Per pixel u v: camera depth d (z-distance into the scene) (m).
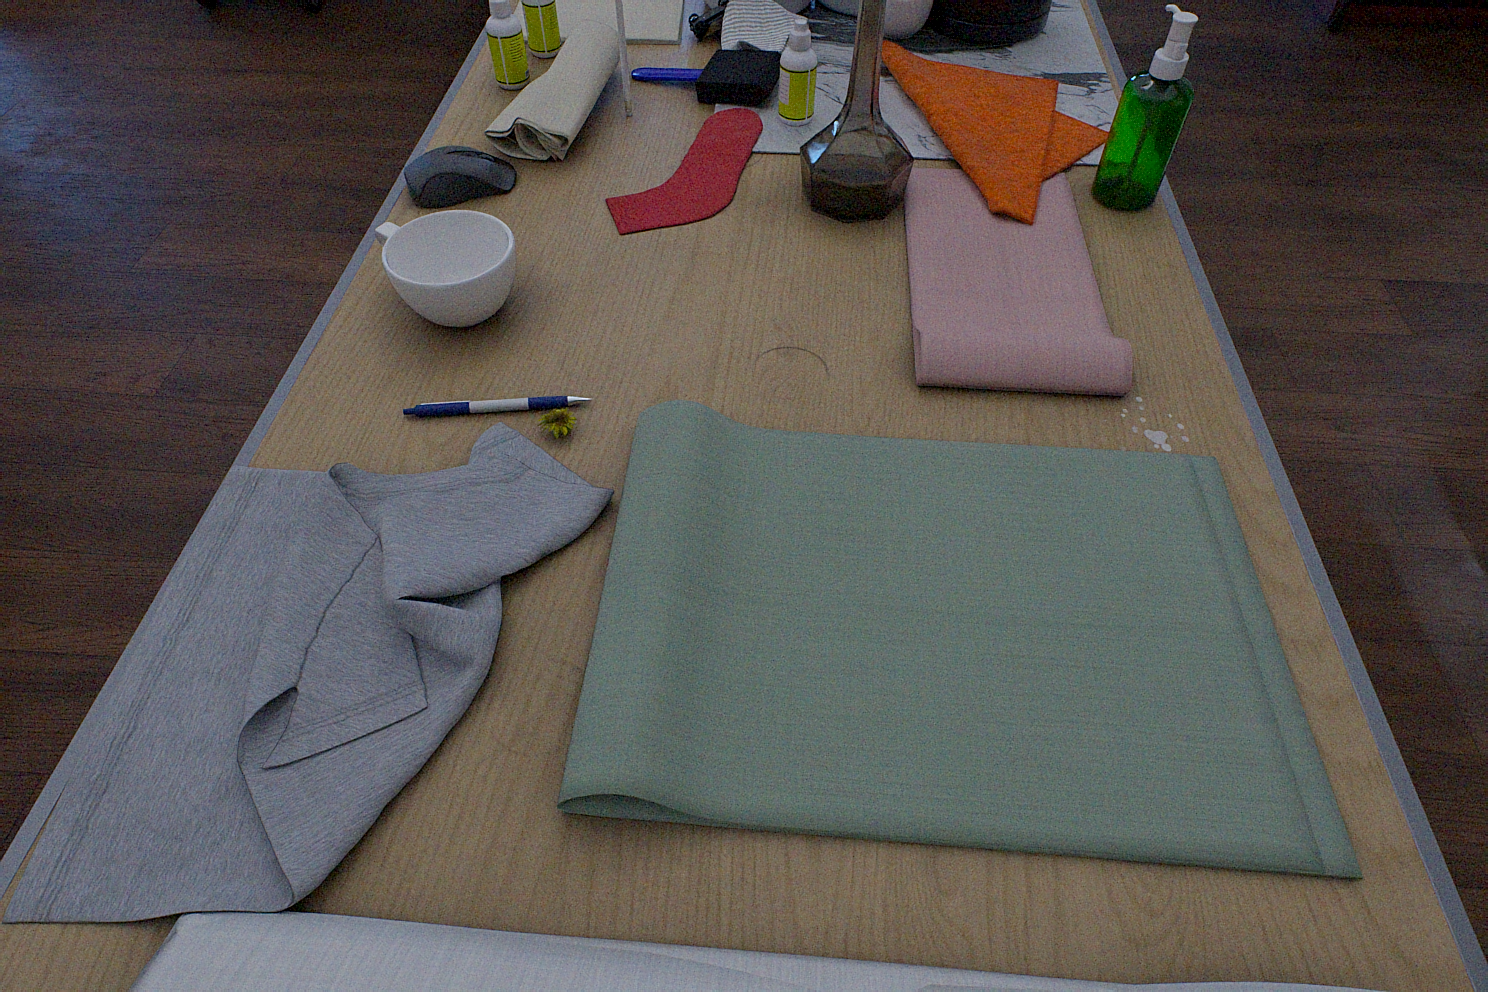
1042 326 0.771
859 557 0.620
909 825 0.503
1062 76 1.060
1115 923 0.476
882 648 0.575
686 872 0.493
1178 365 0.749
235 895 0.478
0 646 1.467
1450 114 2.529
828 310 0.795
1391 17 2.870
